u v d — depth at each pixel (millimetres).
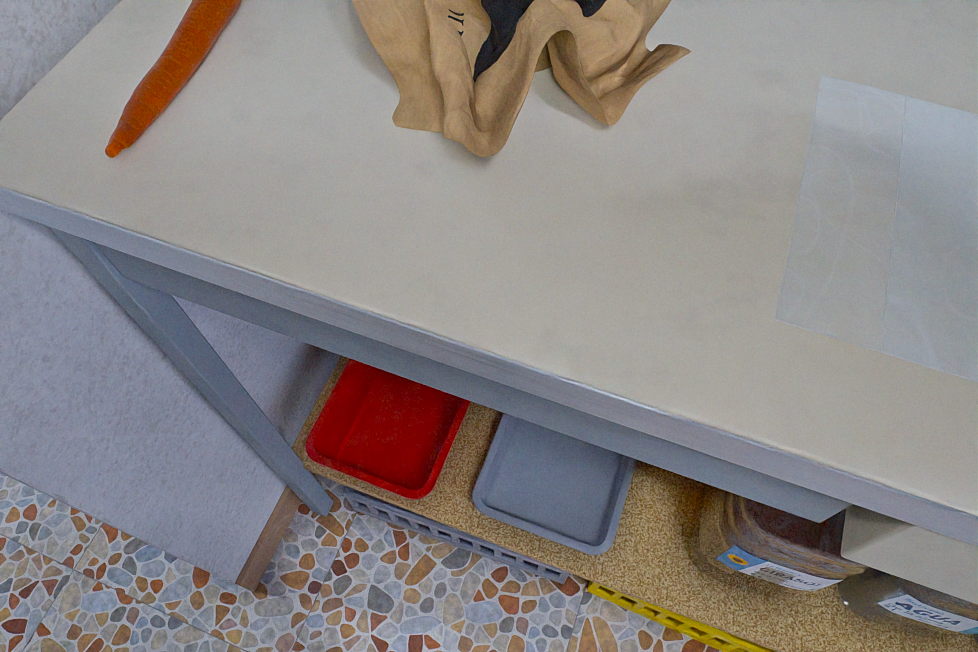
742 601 902
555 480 982
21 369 540
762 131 422
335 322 386
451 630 1087
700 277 369
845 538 420
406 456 1002
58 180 407
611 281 368
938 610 752
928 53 458
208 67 456
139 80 450
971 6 484
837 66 451
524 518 956
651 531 949
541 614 1098
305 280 370
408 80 428
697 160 410
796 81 444
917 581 408
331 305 368
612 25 393
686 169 407
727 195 397
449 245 380
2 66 445
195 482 852
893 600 788
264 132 425
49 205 399
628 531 949
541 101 436
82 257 507
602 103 420
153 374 705
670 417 331
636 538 944
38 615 1100
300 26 476
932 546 359
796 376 339
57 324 561
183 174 408
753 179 403
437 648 1074
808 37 466
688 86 442
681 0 487
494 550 1072
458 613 1100
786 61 454
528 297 363
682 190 399
